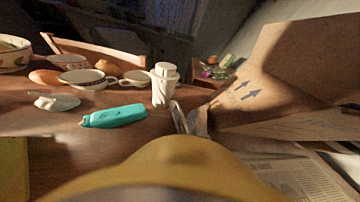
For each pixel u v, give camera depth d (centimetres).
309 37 8.0
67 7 75.8
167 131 19.4
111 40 56.5
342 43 6.3
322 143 20.4
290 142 25.7
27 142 12.9
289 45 9.8
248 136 23.7
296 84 9.8
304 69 8.8
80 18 91.6
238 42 83.3
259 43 14.4
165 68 12.0
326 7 33.5
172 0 67.0
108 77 22.5
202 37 99.1
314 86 8.2
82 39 196.0
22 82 20.4
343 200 15.3
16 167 10.5
